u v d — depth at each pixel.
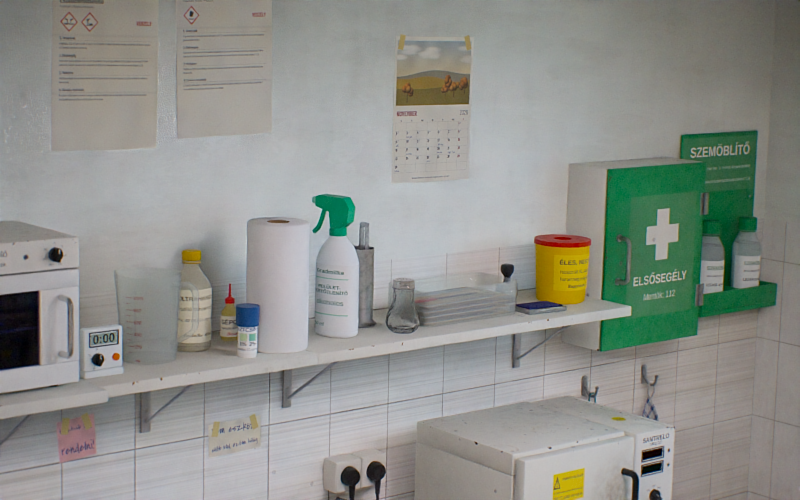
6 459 2.892
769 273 4.150
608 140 3.756
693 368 4.054
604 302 3.522
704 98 3.948
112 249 2.972
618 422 3.411
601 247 3.624
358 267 3.098
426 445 3.365
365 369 3.387
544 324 3.328
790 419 4.135
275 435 3.261
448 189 3.466
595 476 3.265
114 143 2.946
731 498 4.218
